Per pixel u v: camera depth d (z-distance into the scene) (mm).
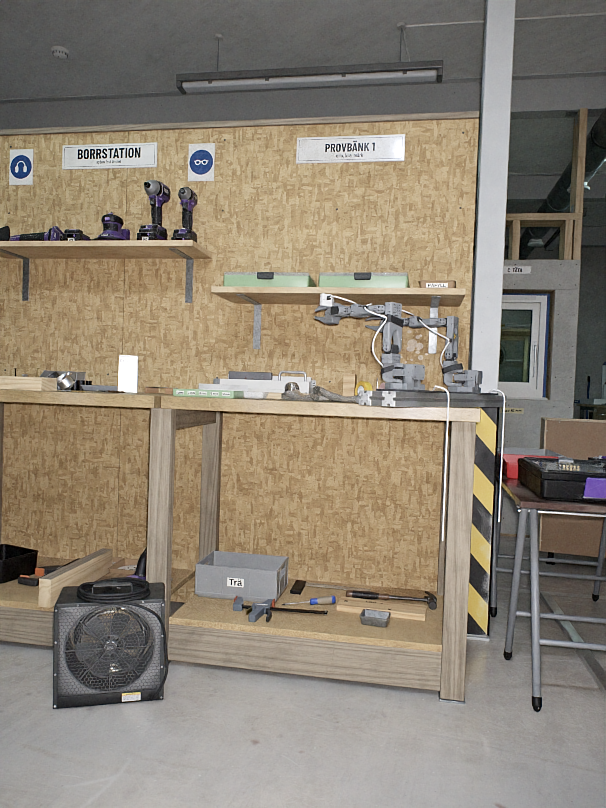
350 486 2486
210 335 2570
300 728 1719
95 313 2654
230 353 2557
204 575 2264
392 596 2298
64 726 1686
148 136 2595
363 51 3899
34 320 2703
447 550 1887
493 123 2332
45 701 1813
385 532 2467
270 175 2511
